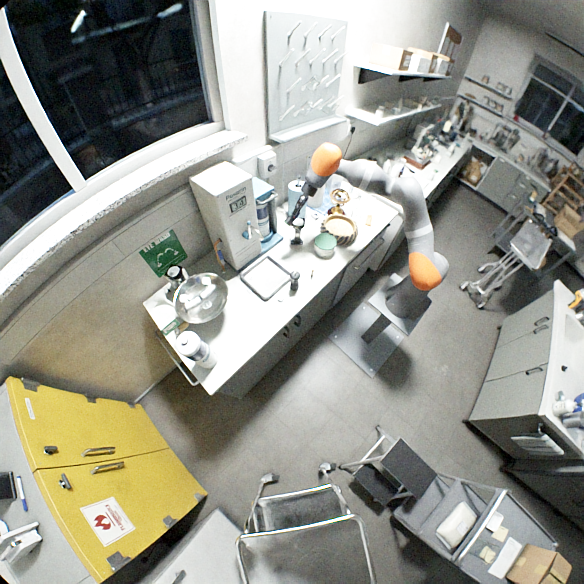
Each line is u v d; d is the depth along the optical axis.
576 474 0.666
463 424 1.585
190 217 1.037
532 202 2.006
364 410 1.668
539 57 1.507
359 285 2.276
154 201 0.827
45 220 0.537
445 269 0.978
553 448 0.813
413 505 1.168
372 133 1.818
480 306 2.143
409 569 0.982
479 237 2.827
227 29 0.534
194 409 1.606
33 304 0.574
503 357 1.609
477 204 3.294
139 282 1.017
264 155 1.055
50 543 0.272
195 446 1.462
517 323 1.696
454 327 2.070
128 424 1.172
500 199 3.124
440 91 2.321
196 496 1.114
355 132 1.539
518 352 1.445
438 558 1.003
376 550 1.095
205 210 0.925
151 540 0.569
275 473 1.407
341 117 1.259
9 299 0.502
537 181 2.451
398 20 0.959
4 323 0.502
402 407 1.679
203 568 0.595
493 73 2.232
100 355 1.038
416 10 0.954
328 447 1.519
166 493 0.926
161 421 1.529
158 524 0.682
